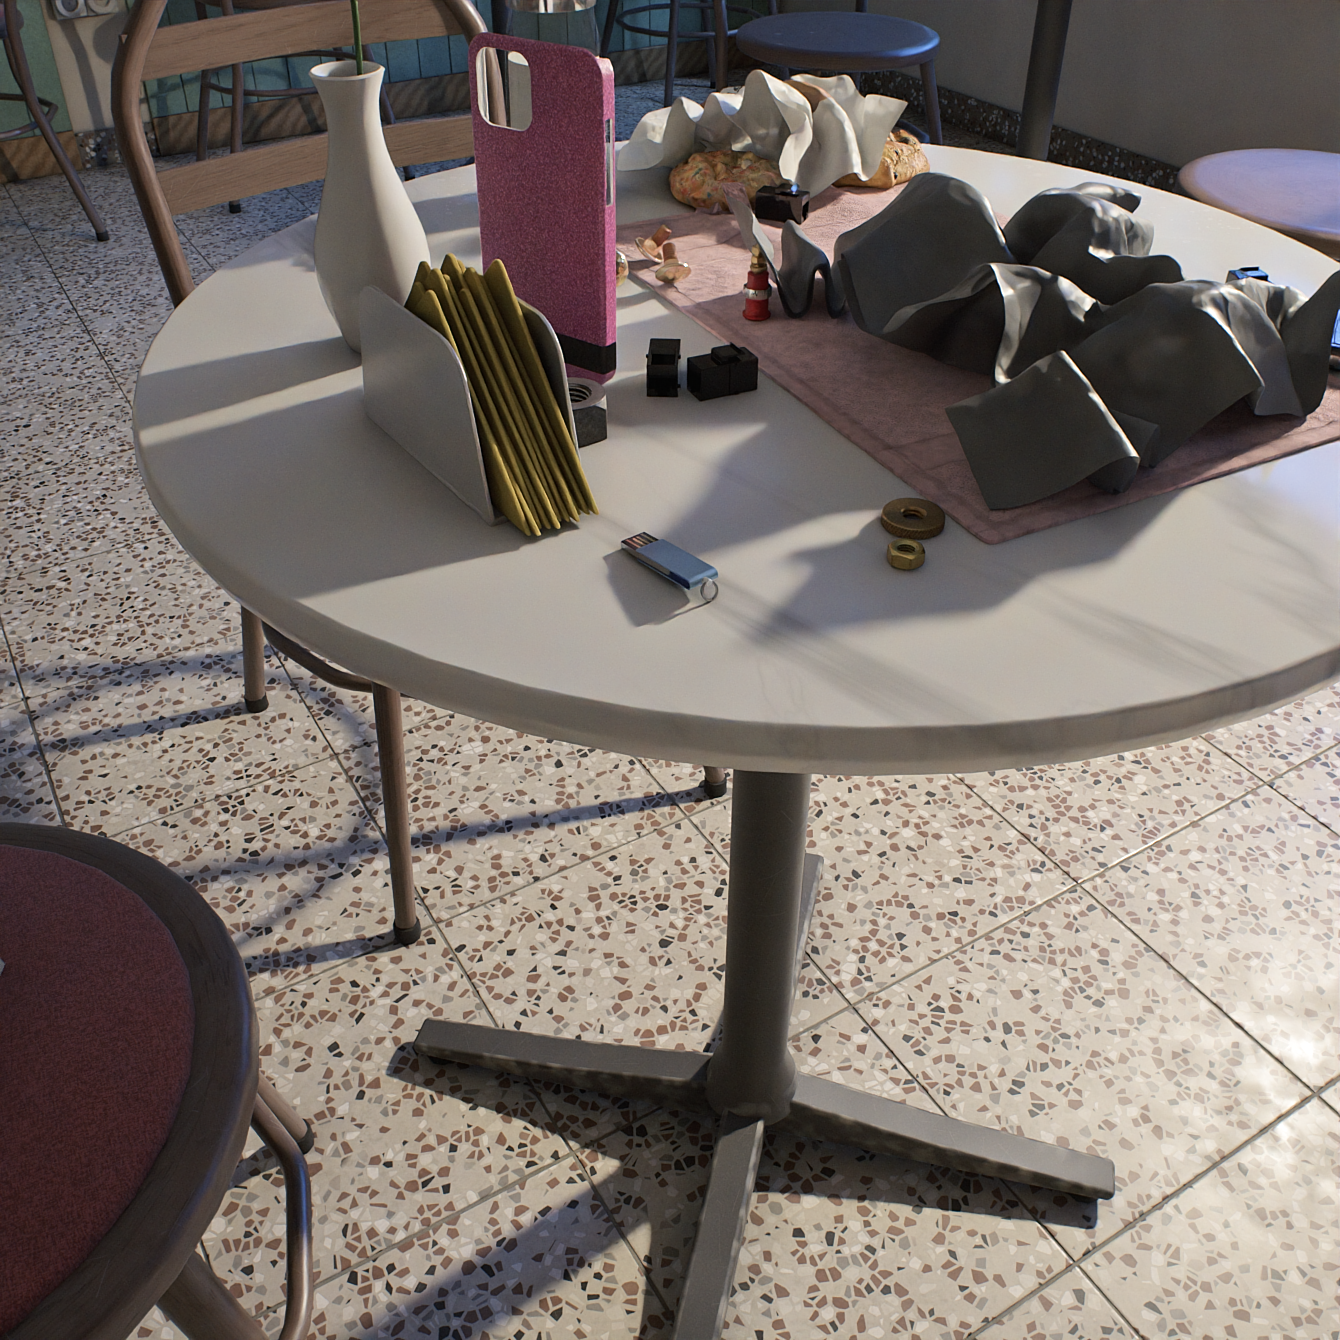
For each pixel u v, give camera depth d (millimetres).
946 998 1237
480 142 574
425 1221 1056
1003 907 1328
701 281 712
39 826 776
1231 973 1260
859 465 552
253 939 1292
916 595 475
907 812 1438
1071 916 1318
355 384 613
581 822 1425
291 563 491
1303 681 447
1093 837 1408
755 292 657
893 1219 1059
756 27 2532
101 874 733
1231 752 1518
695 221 787
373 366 557
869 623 461
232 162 1211
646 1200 1073
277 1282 1014
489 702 439
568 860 1380
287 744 1526
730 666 441
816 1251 1037
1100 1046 1193
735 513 520
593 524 513
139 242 2873
